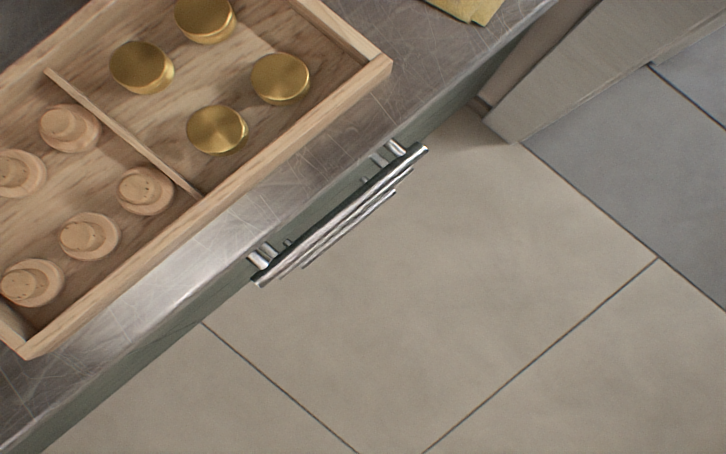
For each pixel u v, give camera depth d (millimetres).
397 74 452
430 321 1343
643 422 1337
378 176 561
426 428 1336
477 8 448
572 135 1356
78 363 445
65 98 442
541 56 944
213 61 443
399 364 1340
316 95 443
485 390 1338
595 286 1346
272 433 1334
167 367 1338
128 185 412
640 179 1353
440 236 1348
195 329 1341
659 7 633
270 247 698
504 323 1343
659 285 1346
